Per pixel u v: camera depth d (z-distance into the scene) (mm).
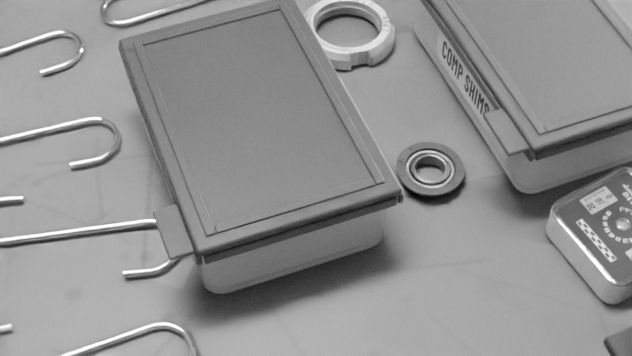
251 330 499
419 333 499
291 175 497
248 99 529
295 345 494
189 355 485
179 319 502
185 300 509
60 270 520
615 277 498
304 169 499
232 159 503
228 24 566
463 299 511
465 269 523
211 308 507
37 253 526
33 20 643
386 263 525
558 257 528
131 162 567
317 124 518
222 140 511
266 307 508
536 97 533
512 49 556
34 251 527
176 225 479
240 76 540
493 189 557
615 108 527
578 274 521
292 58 549
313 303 509
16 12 649
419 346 494
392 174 498
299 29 562
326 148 508
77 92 601
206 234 473
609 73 546
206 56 549
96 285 514
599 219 521
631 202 529
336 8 638
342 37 633
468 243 534
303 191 491
